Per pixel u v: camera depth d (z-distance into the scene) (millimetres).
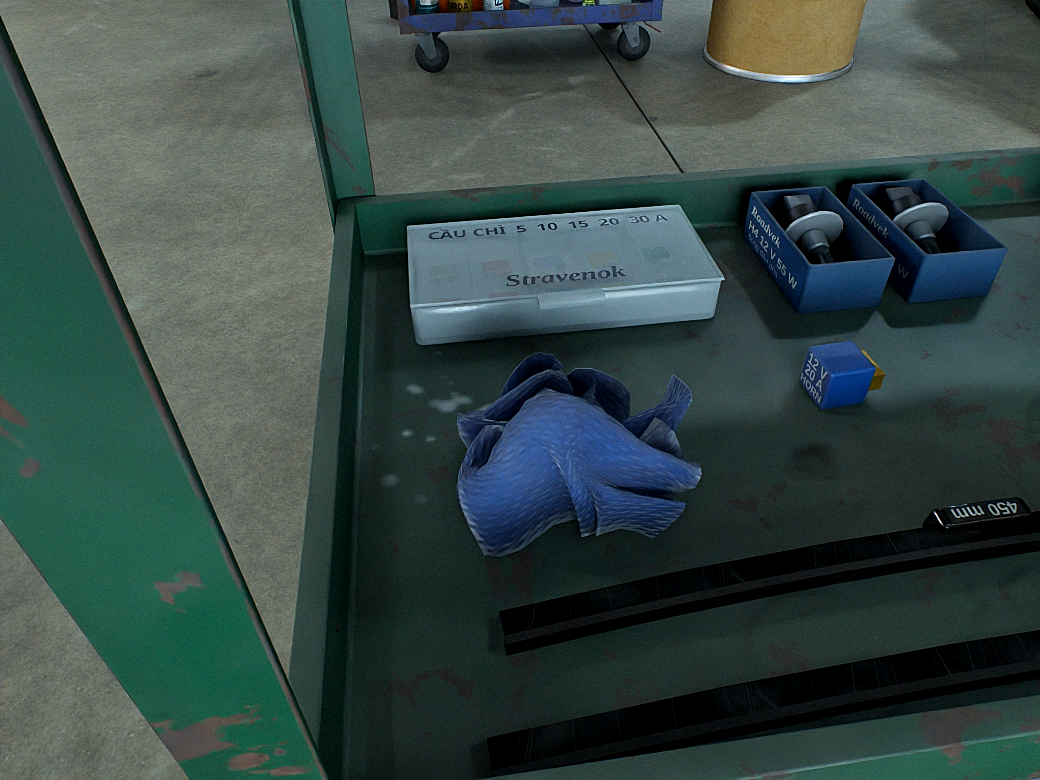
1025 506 343
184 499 117
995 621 317
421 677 301
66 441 107
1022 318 479
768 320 480
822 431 404
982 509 341
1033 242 548
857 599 326
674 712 280
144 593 130
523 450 324
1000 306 489
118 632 137
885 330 471
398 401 426
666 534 354
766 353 455
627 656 307
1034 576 334
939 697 293
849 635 313
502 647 311
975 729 245
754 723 276
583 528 348
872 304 488
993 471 381
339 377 382
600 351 458
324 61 471
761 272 522
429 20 2027
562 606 314
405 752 279
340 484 340
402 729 286
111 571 126
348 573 336
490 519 333
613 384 411
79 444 107
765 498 369
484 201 533
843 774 244
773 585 320
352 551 347
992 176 579
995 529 341
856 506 365
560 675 301
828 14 1963
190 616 136
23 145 80
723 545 348
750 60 2070
